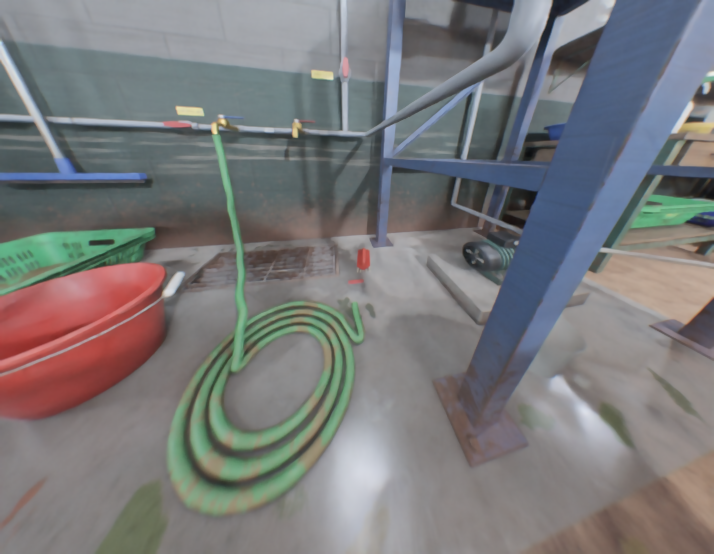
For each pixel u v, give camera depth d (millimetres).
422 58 849
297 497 265
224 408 356
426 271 796
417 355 459
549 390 395
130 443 311
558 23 788
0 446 305
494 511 258
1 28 579
